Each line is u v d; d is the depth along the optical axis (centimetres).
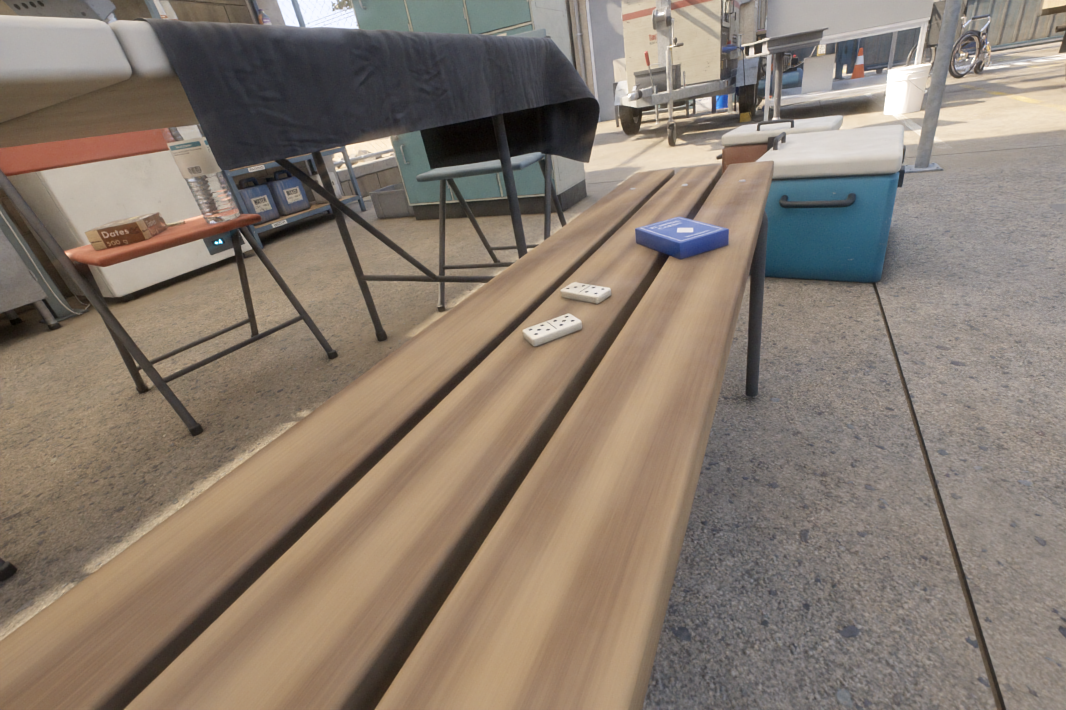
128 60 41.1
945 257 146.7
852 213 133.2
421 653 18.3
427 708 16.6
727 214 64.9
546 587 19.9
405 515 24.8
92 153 127.2
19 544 95.9
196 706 17.9
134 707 18.2
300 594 21.5
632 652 17.2
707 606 63.3
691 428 27.4
